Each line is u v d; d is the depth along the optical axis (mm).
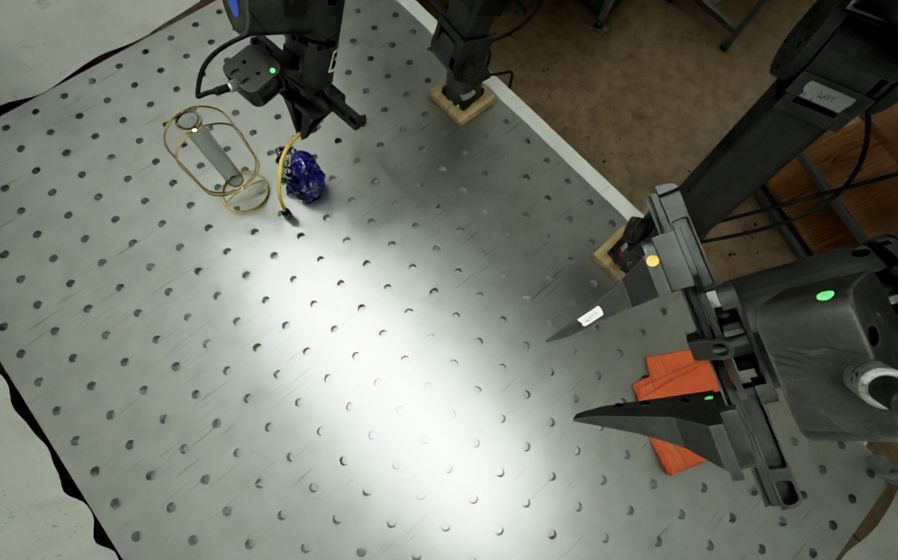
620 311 235
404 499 582
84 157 701
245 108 744
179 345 624
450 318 657
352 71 778
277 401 609
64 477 1193
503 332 655
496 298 670
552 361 646
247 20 402
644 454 615
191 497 569
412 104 765
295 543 560
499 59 1946
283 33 439
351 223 693
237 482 577
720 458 204
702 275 228
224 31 789
